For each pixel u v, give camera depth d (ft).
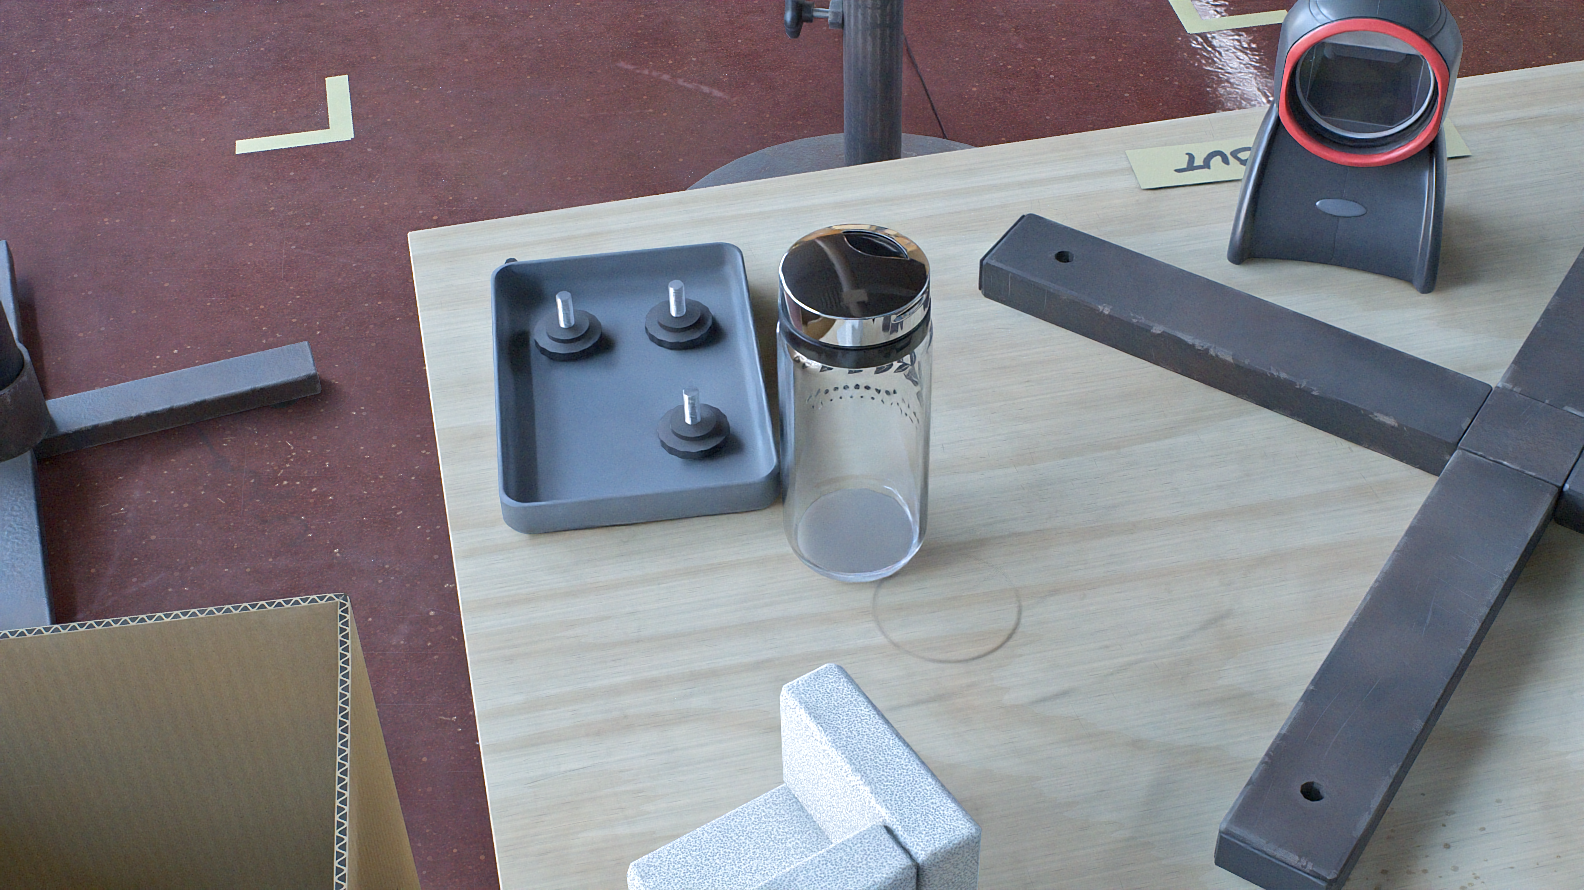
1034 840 2.841
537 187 7.177
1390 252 3.629
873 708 2.656
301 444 6.292
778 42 7.782
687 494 3.235
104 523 6.071
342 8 8.009
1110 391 3.475
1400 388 3.346
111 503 6.129
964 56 7.695
